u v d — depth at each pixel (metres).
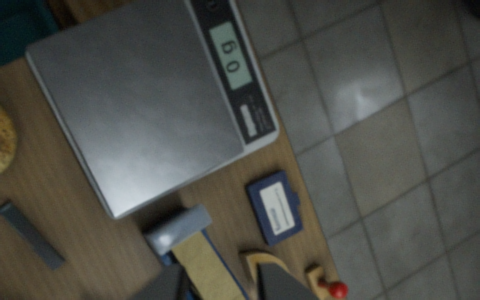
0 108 0.432
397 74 1.601
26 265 0.499
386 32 1.552
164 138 0.464
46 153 0.481
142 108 0.451
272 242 0.568
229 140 0.486
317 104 1.531
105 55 0.430
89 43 0.423
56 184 0.491
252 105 0.496
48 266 0.507
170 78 0.453
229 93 0.486
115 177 0.458
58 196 0.494
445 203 1.797
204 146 0.479
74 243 0.510
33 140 0.474
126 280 0.538
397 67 1.595
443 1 1.597
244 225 0.570
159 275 0.148
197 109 0.468
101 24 0.423
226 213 0.559
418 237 1.792
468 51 1.676
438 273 1.866
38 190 0.486
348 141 1.599
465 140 1.760
